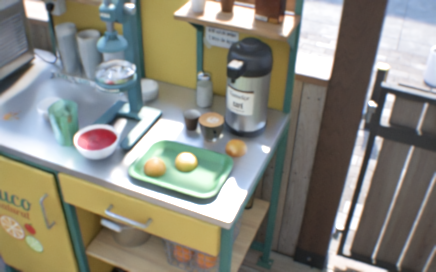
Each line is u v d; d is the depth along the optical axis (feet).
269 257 7.456
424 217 6.369
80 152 4.882
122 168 4.901
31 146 5.165
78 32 6.386
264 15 4.754
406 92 5.382
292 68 5.357
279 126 5.518
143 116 5.504
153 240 6.109
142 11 5.775
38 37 7.091
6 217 6.068
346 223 6.879
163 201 4.568
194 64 5.912
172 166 4.922
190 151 5.064
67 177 4.964
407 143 5.748
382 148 6.048
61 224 5.564
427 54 13.323
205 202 4.533
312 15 15.284
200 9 4.955
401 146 5.915
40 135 5.325
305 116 5.967
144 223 4.854
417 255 6.793
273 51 5.364
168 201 4.538
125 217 4.932
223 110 5.760
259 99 5.053
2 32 5.915
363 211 6.753
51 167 5.029
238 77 4.696
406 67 12.660
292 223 7.114
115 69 4.957
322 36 14.035
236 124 5.256
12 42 6.127
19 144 5.191
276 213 6.874
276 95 5.679
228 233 4.496
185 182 4.735
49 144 5.198
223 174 4.732
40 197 5.420
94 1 5.249
